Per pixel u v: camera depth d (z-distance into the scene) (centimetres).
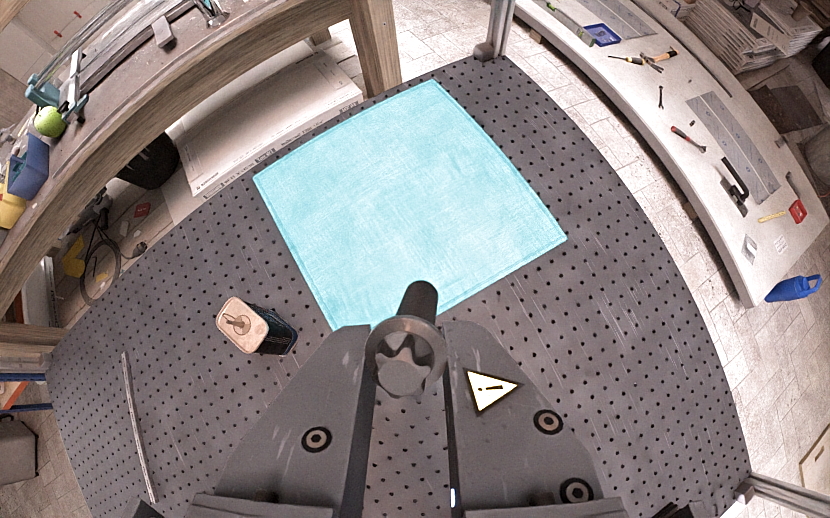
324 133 50.7
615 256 41.8
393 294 46.9
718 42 87.4
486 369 9.5
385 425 46.0
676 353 39.1
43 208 53.9
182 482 50.9
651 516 37.8
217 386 50.7
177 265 53.8
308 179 50.4
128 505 6.9
